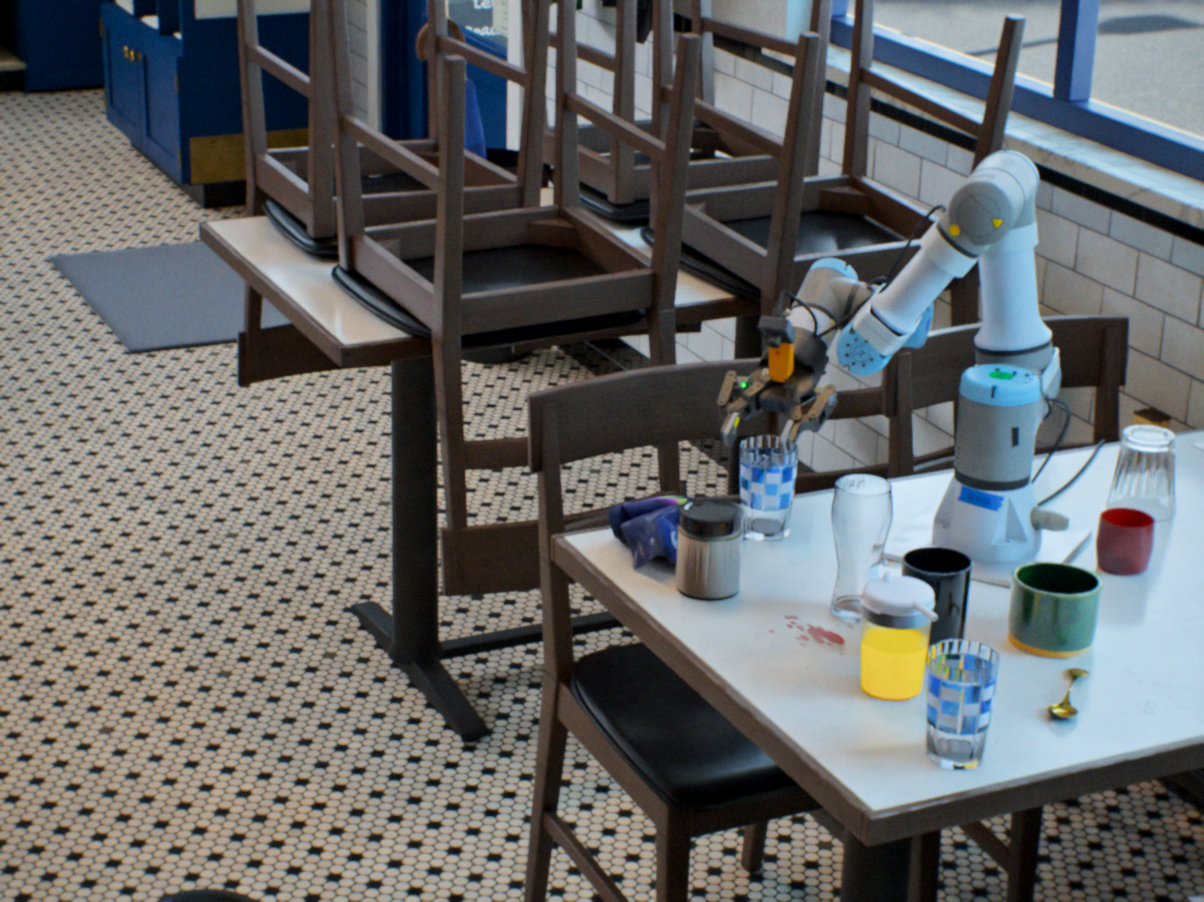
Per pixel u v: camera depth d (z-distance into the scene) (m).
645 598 2.621
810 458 4.682
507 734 3.887
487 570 3.466
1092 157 3.723
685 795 2.820
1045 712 2.388
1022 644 2.515
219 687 4.020
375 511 4.760
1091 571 2.540
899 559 2.729
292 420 5.235
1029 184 2.724
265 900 3.398
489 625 4.275
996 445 2.685
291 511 4.749
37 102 8.056
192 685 4.024
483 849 3.545
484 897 3.420
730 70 4.763
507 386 5.479
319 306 3.581
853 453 4.526
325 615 4.297
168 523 4.677
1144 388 3.683
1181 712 2.395
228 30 6.668
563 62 3.710
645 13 4.868
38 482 4.860
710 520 2.584
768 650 2.506
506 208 3.929
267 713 3.936
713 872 3.500
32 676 4.041
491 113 6.127
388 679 4.063
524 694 4.023
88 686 4.012
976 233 2.647
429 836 3.577
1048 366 2.783
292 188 3.900
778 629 2.555
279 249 3.860
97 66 8.224
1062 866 3.540
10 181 7.080
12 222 6.665
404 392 3.852
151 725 3.886
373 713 3.945
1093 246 3.753
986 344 2.783
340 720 3.919
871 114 4.301
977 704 2.242
